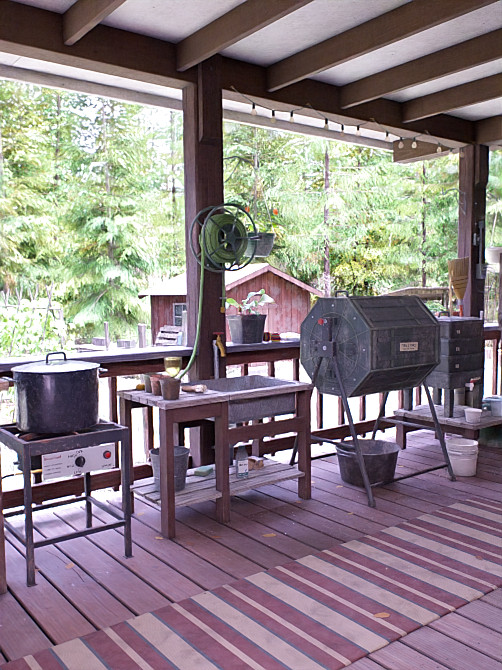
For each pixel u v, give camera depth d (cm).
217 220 336.3
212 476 333.2
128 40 318.7
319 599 229.0
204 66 340.8
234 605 225.5
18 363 294.4
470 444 390.4
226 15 298.3
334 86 405.8
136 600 231.4
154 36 326.2
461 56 338.3
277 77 364.5
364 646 198.7
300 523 306.6
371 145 552.2
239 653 195.6
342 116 412.5
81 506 334.3
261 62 365.4
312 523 305.5
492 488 355.8
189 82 341.9
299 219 2386.7
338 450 366.8
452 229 2273.8
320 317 357.6
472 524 299.9
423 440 469.8
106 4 261.7
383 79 380.6
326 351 346.8
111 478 337.0
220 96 348.0
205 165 349.6
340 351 347.0
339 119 419.7
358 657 193.1
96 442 256.9
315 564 258.4
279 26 315.6
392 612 219.3
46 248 2103.5
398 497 342.2
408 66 365.7
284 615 218.1
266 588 238.2
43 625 214.7
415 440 470.1
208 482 322.8
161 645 200.6
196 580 246.8
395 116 442.4
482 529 293.6
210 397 296.3
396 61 366.0
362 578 245.2
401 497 342.2
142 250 2047.9
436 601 226.7
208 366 358.3
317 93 397.4
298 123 500.1
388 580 243.4
